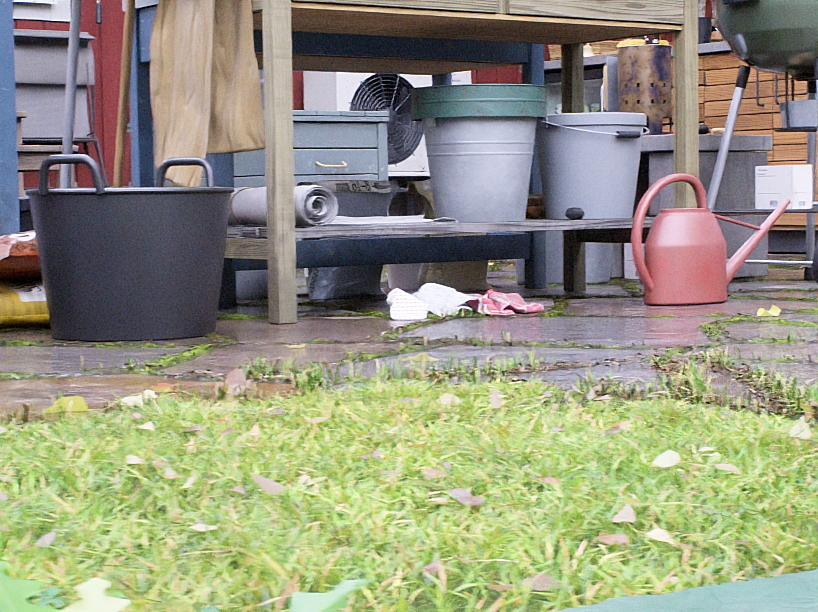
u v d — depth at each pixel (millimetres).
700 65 7628
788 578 1065
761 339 3102
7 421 2150
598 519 1366
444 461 1677
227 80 3853
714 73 7562
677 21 4377
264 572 1141
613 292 4724
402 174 8355
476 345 3142
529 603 1150
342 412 2059
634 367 2705
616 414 2020
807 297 4389
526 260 4957
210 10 3767
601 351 2979
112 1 7869
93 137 7661
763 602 1019
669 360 2644
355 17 3967
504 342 3124
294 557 1220
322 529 1413
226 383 2418
